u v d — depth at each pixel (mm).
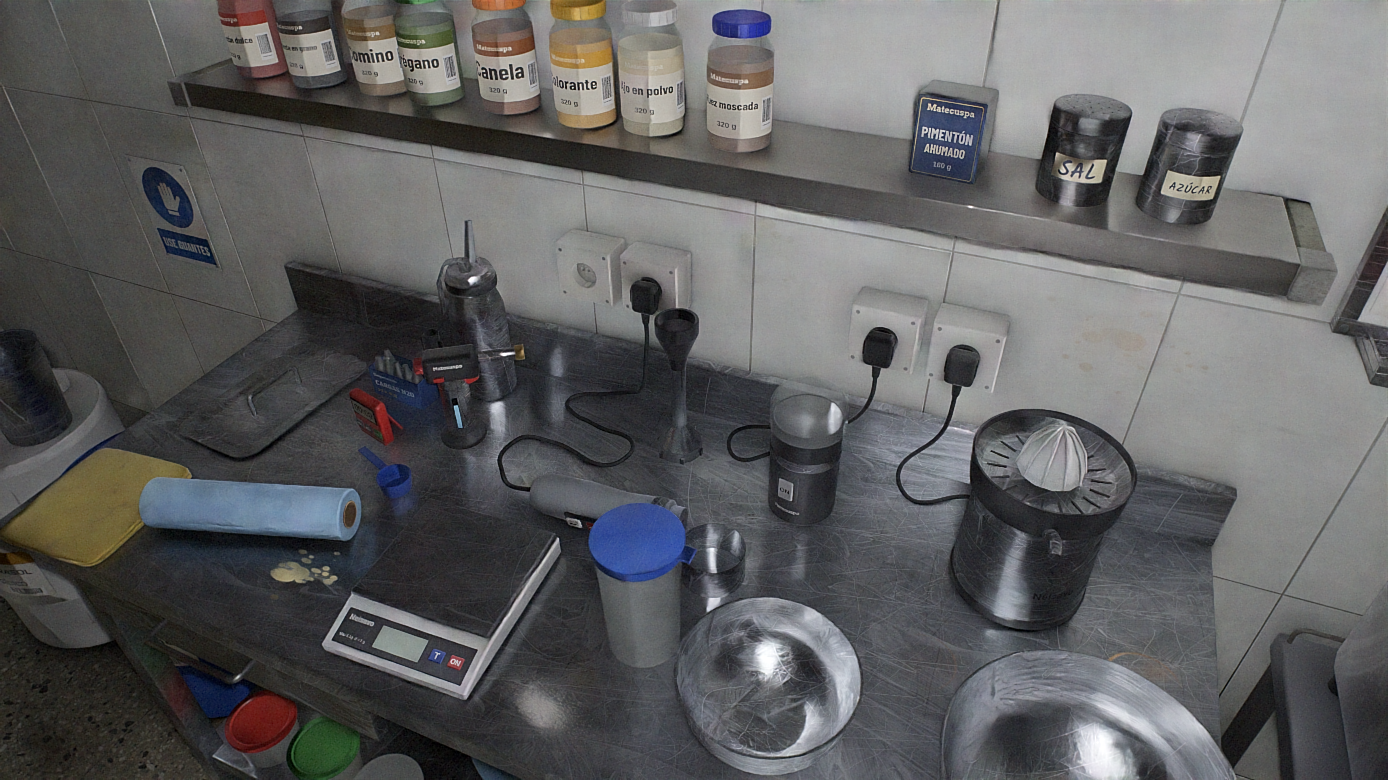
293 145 1367
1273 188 857
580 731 901
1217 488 1050
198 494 1093
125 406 2109
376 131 1081
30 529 1116
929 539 1111
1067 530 886
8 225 1854
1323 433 976
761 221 1113
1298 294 759
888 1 903
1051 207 835
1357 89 781
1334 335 912
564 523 1138
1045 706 880
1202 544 1097
